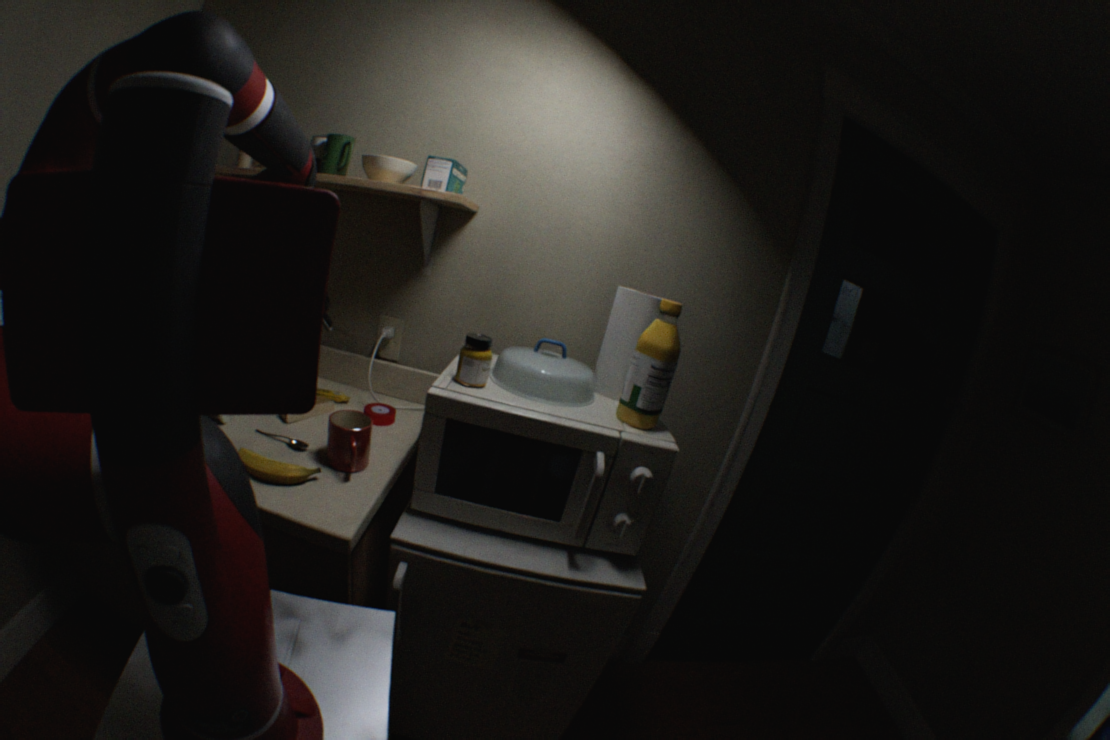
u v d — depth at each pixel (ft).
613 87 3.066
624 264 3.494
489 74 3.053
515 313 3.632
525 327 3.663
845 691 4.247
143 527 0.604
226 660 0.784
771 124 3.078
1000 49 1.537
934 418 3.826
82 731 1.362
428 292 3.594
